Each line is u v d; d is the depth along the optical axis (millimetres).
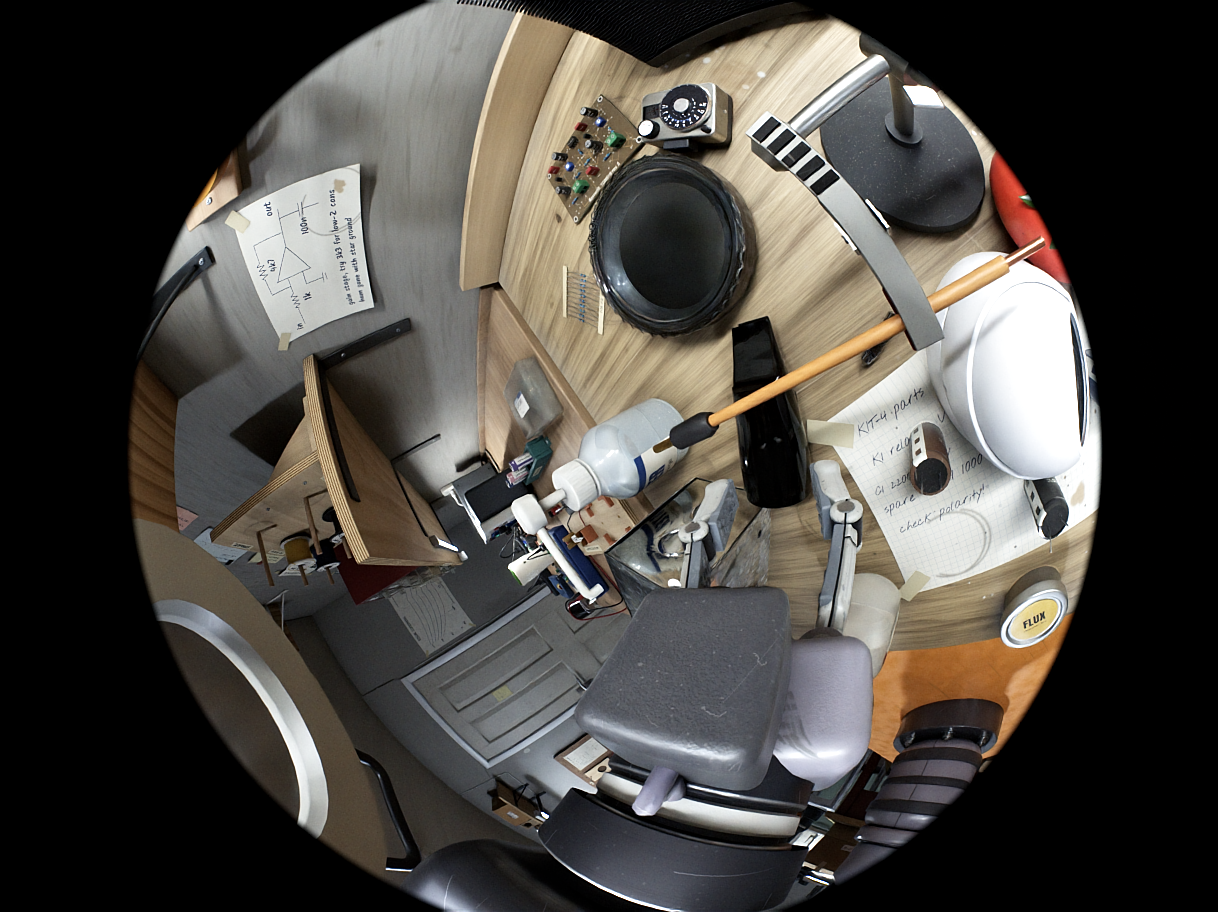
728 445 210
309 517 241
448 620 1534
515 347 408
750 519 183
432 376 480
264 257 95
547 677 1630
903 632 129
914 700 164
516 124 153
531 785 1177
